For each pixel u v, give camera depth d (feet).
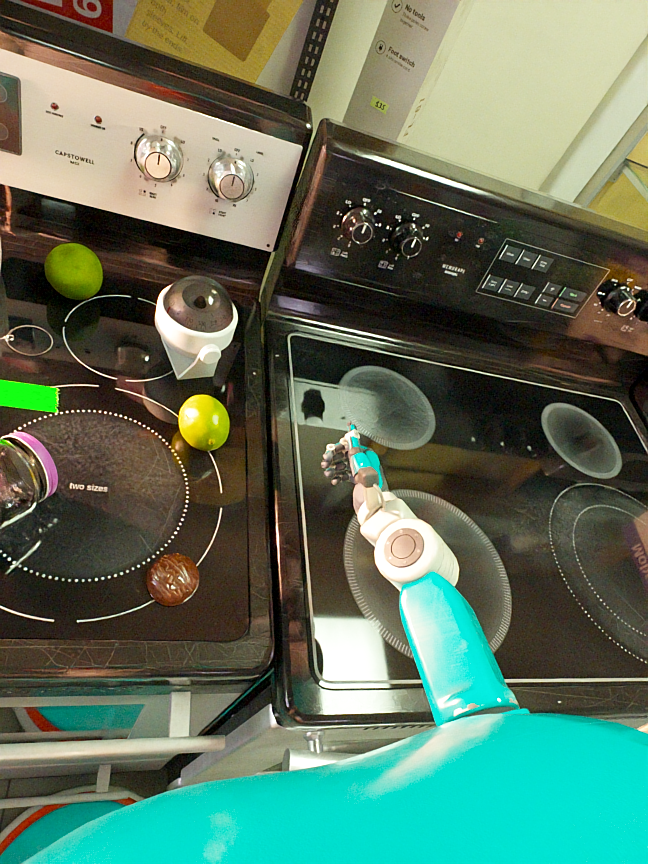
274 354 2.654
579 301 2.878
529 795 0.240
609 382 3.518
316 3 3.884
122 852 0.220
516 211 2.489
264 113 2.212
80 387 2.168
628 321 3.019
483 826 0.221
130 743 1.772
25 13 1.967
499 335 3.124
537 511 2.637
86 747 1.726
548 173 5.139
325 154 2.211
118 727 2.451
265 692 1.995
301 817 0.230
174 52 3.077
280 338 2.738
